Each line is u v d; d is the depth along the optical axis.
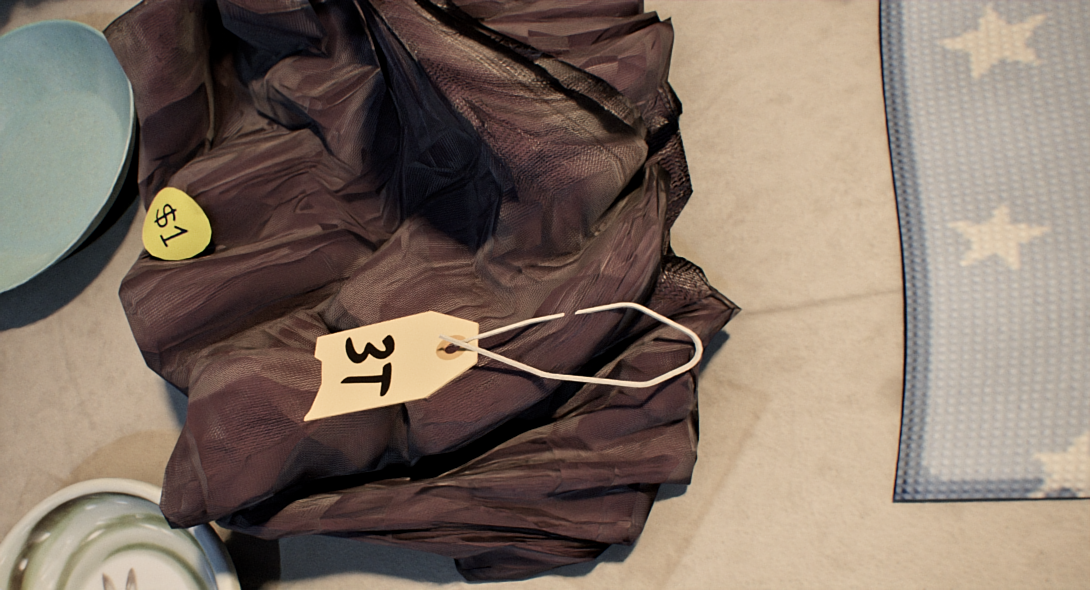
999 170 0.208
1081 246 0.198
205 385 0.223
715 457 0.223
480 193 0.247
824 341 0.218
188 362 0.256
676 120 0.247
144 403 0.312
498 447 0.227
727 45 0.246
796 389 0.218
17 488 0.330
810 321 0.221
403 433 0.236
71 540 0.295
